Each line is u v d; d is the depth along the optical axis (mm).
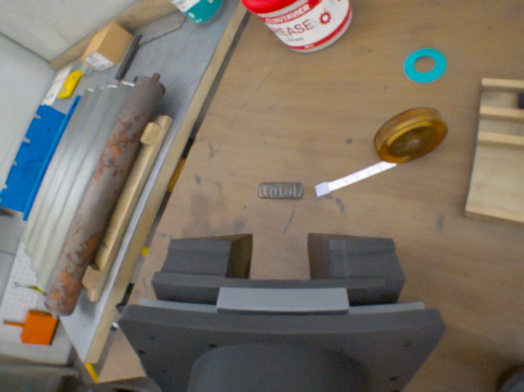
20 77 1448
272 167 293
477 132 176
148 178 432
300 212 253
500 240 144
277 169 288
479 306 138
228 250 110
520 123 149
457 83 198
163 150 434
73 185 464
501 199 145
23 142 869
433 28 226
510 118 150
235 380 70
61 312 383
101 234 422
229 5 486
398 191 204
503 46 177
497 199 147
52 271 436
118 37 753
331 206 236
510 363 110
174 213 363
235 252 123
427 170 194
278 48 356
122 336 338
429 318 69
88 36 964
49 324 1644
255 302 86
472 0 205
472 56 194
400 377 83
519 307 121
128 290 681
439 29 222
